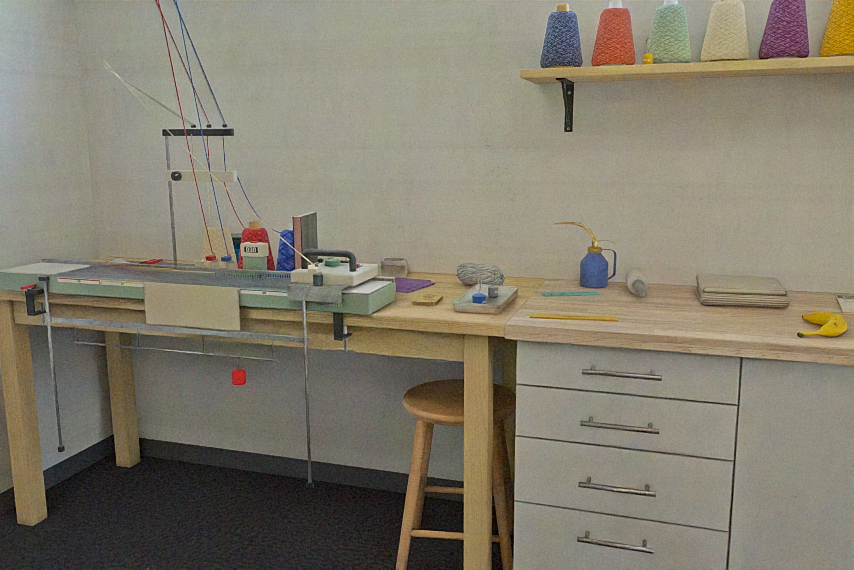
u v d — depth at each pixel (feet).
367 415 8.359
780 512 5.335
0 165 7.762
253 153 8.224
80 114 8.749
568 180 7.222
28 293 6.805
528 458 5.853
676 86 6.780
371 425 8.365
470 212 7.580
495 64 7.244
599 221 7.199
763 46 6.137
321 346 6.370
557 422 5.728
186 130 6.899
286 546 7.296
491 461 6.187
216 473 8.907
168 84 8.400
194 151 8.449
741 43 6.122
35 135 8.159
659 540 5.643
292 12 7.795
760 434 5.282
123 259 8.826
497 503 6.471
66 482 8.720
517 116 7.265
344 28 7.651
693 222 6.938
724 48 6.122
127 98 8.598
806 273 6.722
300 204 8.156
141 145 8.652
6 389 7.516
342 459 8.559
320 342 6.366
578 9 6.923
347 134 7.843
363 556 7.109
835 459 5.160
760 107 6.602
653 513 5.621
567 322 5.648
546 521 5.899
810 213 6.627
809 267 6.705
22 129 7.997
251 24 7.961
